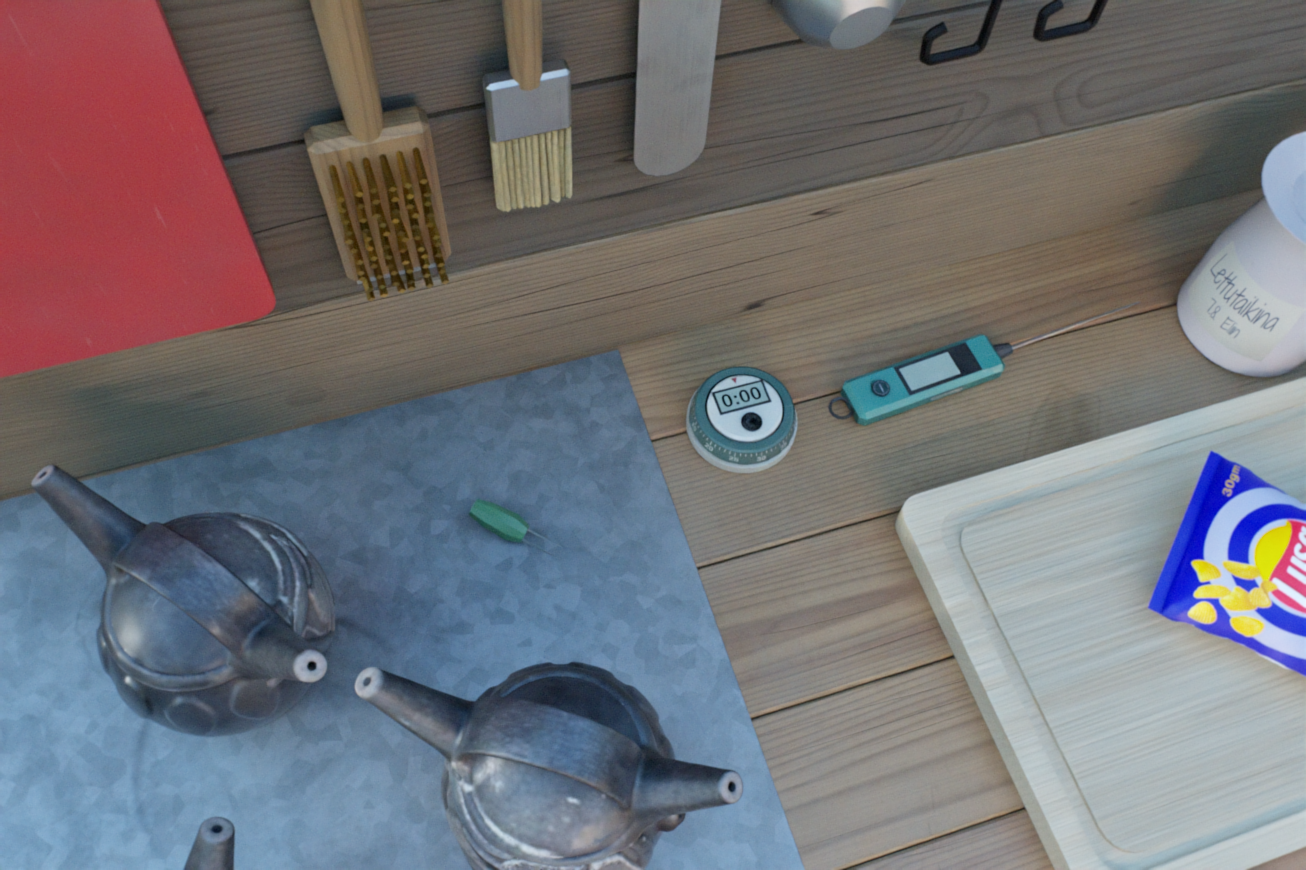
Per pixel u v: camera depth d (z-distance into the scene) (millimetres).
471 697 736
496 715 577
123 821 693
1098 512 792
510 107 577
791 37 639
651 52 592
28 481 779
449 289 740
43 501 787
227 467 804
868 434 838
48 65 485
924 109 730
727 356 864
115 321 625
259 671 609
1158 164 875
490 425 828
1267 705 734
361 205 578
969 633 748
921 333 881
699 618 767
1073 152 825
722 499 810
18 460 756
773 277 846
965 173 806
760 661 756
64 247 570
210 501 792
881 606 778
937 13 664
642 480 812
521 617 762
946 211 841
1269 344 834
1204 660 746
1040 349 879
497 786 593
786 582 783
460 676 742
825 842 705
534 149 610
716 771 561
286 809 700
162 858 684
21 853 683
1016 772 719
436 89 593
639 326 847
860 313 887
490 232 704
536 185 633
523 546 786
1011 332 885
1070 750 716
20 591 757
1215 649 750
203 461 805
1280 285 796
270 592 641
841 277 875
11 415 714
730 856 698
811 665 757
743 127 692
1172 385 869
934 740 737
